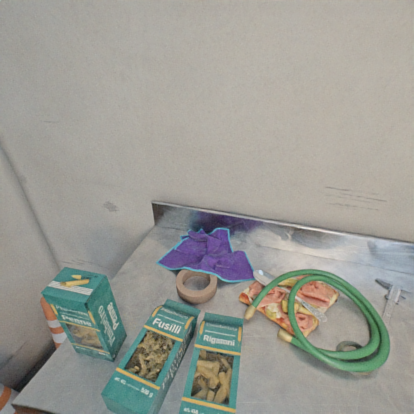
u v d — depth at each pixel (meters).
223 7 0.563
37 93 0.827
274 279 0.642
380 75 0.547
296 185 0.732
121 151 0.850
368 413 0.471
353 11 0.512
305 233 0.759
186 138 0.756
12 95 0.861
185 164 0.804
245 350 0.554
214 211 0.825
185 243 0.818
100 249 1.177
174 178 0.844
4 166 1.031
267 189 0.766
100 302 0.466
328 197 0.724
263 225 0.788
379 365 0.510
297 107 0.626
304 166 0.697
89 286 0.447
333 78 0.572
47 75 0.781
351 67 0.553
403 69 0.535
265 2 0.539
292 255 0.796
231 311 0.634
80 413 0.468
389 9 0.503
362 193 0.689
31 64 0.779
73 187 1.011
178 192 0.870
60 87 0.790
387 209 0.692
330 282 0.659
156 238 0.869
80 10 0.657
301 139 0.662
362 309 0.622
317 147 0.661
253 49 0.588
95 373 0.516
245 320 0.613
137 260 0.783
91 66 0.724
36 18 0.705
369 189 0.678
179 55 0.641
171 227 0.910
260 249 0.819
